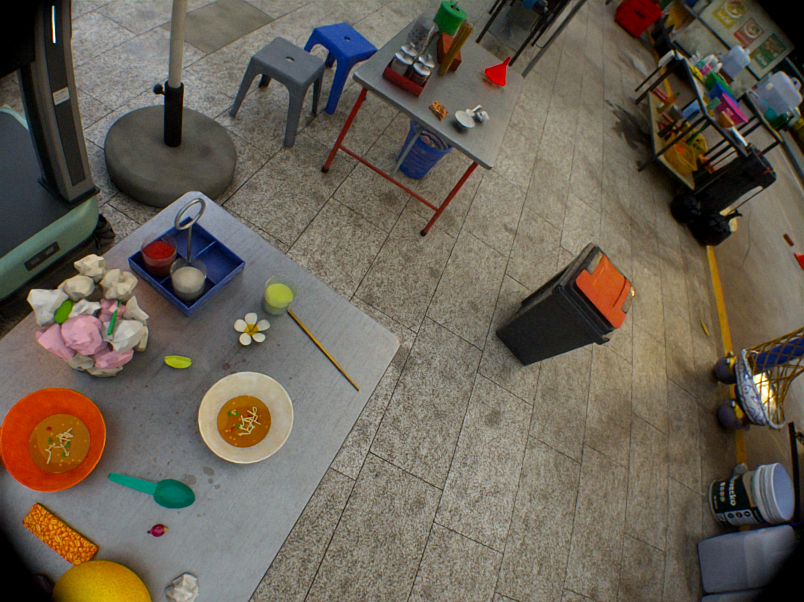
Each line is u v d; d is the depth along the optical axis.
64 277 1.099
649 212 3.185
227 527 0.631
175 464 0.641
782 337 2.122
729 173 3.218
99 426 0.573
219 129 1.523
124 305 0.617
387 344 0.928
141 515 0.584
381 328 0.941
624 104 4.285
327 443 0.769
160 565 0.564
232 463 0.681
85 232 1.054
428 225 1.838
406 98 1.432
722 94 3.156
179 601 0.534
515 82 1.924
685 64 3.824
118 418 0.632
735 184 3.209
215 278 0.817
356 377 0.858
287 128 1.715
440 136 1.443
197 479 0.645
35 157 0.997
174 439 0.657
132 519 0.576
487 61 1.899
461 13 1.760
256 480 0.685
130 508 0.582
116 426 0.625
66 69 0.710
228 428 0.688
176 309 0.758
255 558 0.627
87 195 1.017
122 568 0.482
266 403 0.733
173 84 1.183
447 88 1.596
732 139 2.980
